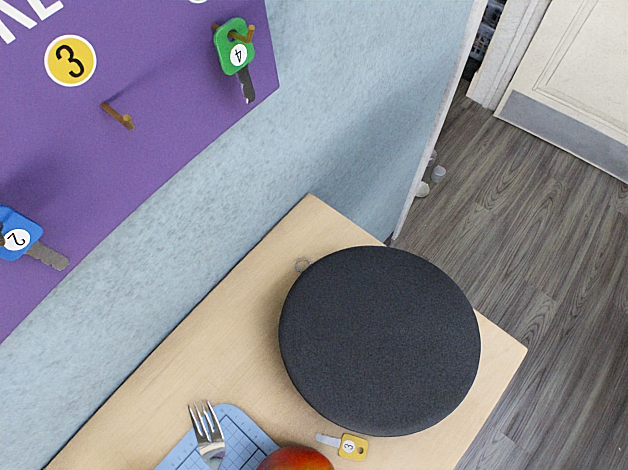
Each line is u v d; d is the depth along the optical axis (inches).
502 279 50.59
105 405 13.77
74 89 5.39
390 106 19.74
